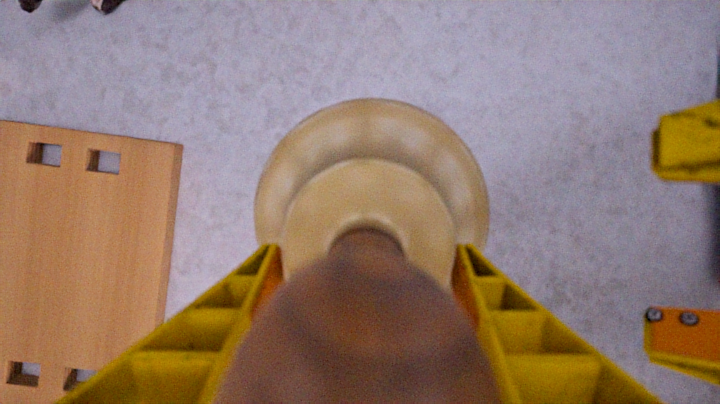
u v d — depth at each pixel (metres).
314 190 0.119
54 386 0.223
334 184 0.118
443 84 0.231
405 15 0.229
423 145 0.153
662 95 0.234
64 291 0.221
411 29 0.229
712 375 0.110
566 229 0.237
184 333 0.107
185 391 0.096
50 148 0.229
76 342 0.222
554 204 0.236
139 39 0.227
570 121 0.234
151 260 0.221
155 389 0.096
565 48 0.232
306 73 0.229
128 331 0.223
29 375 0.233
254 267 0.131
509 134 0.233
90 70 0.227
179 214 0.232
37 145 0.224
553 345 0.102
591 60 0.232
